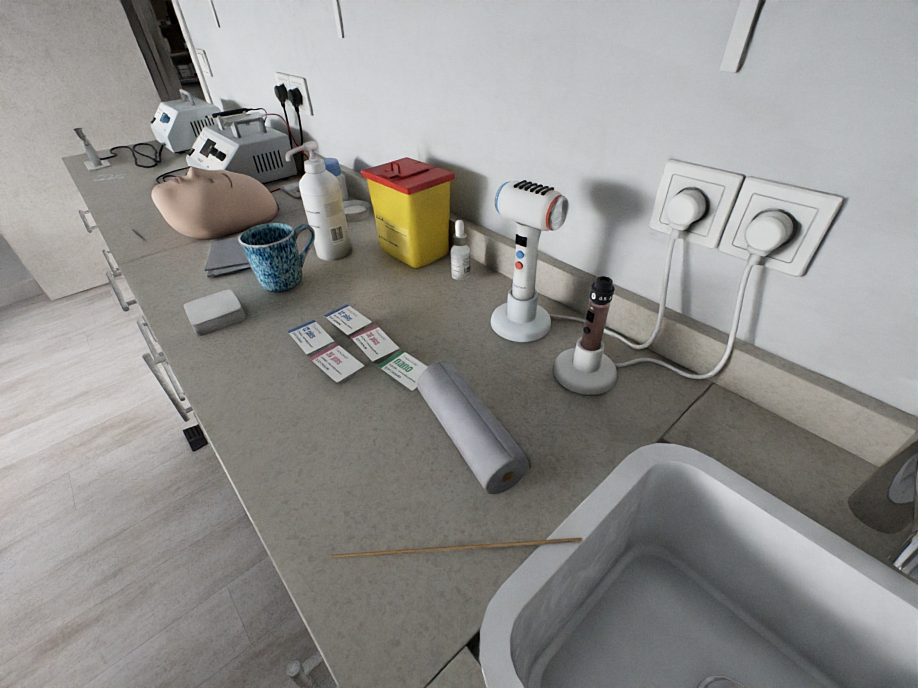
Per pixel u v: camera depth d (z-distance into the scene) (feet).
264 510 1.421
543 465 1.520
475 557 1.282
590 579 1.501
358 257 2.751
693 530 1.575
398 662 1.088
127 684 3.470
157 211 3.455
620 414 1.688
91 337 7.078
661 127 1.600
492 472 1.335
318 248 2.683
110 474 5.016
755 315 1.637
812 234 1.371
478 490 1.452
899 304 1.308
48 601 3.971
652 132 1.632
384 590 1.220
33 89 6.593
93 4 6.592
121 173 4.216
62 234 7.607
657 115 1.593
